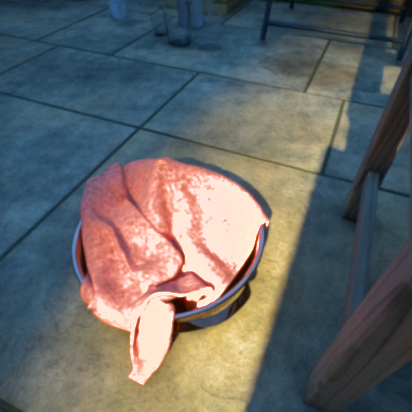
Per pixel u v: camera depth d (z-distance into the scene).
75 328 0.584
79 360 0.546
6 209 0.788
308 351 0.560
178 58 1.434
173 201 0.659
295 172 0.895
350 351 0.328
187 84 1.270
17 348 0.559
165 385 0.521
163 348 0.496
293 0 1.889
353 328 0.335
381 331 0.277
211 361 0.547
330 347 0.423
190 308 0.581
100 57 1.434
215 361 0.547
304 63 1.407
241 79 1.295
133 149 0.962
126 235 0.608
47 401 0.504
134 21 1.780
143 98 1.179
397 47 1.545
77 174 0.881
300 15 1.880
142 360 0.497
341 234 0.742
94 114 1.099
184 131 1.031
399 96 0.540
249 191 0.840
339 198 0.824
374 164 0.645
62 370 0.535
